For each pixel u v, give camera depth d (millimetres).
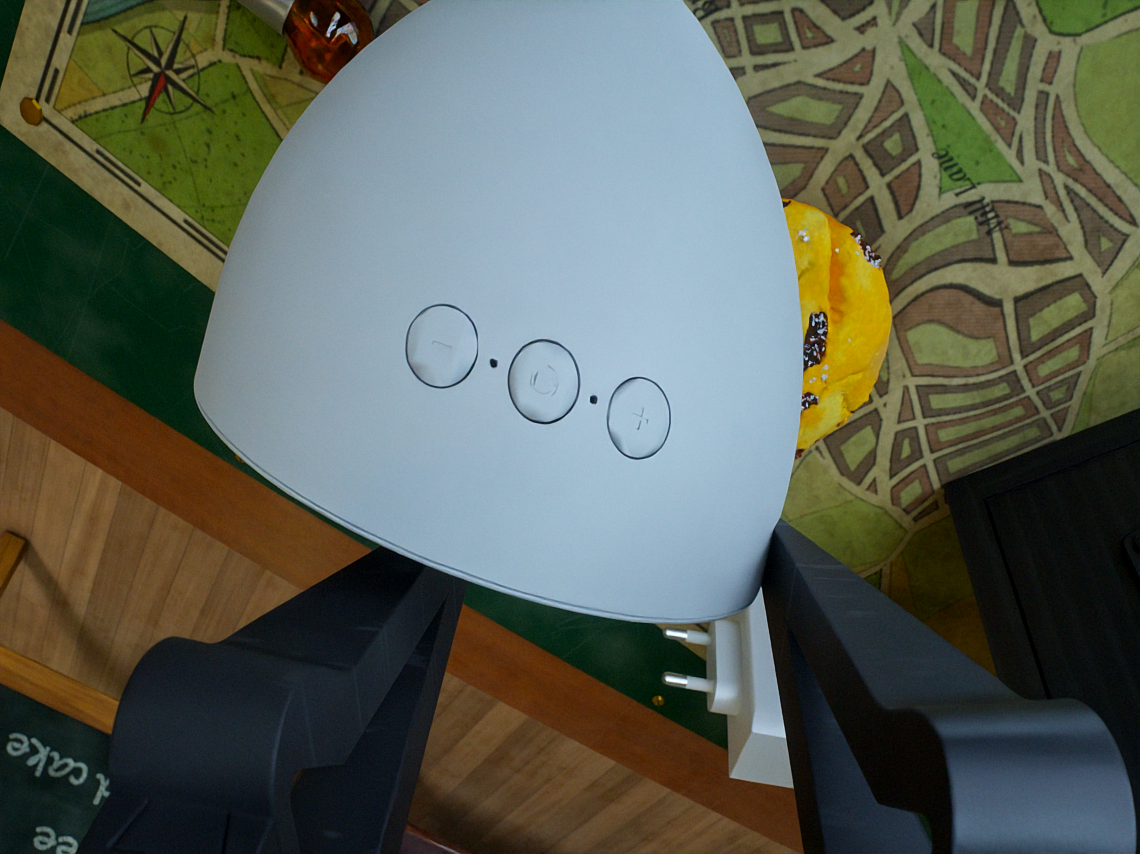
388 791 121
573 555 113
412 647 125
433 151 118
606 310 114
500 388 110
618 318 114
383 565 128
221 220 276
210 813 83
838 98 232
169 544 1342
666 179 122
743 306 126
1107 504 258
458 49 126
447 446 110
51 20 243
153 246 285
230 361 126
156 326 304
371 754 124
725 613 132
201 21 239
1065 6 209
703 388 120
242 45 242
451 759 1585
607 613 116
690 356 119
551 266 113
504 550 111
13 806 1198
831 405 260
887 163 240
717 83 138
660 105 126
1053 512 267
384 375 112
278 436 116
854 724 104
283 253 122
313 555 365
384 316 113
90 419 337
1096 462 270
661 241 119
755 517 133
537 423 115
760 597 322
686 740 408
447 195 115
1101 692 222
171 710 85
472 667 395
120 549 1367
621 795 1588
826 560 132
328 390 114
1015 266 252
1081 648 233
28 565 1430
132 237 284
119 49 246
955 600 333
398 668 119
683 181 123
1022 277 253
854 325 246
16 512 1353
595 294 114
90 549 1379
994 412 282
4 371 328
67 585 1446
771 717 286
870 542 321
